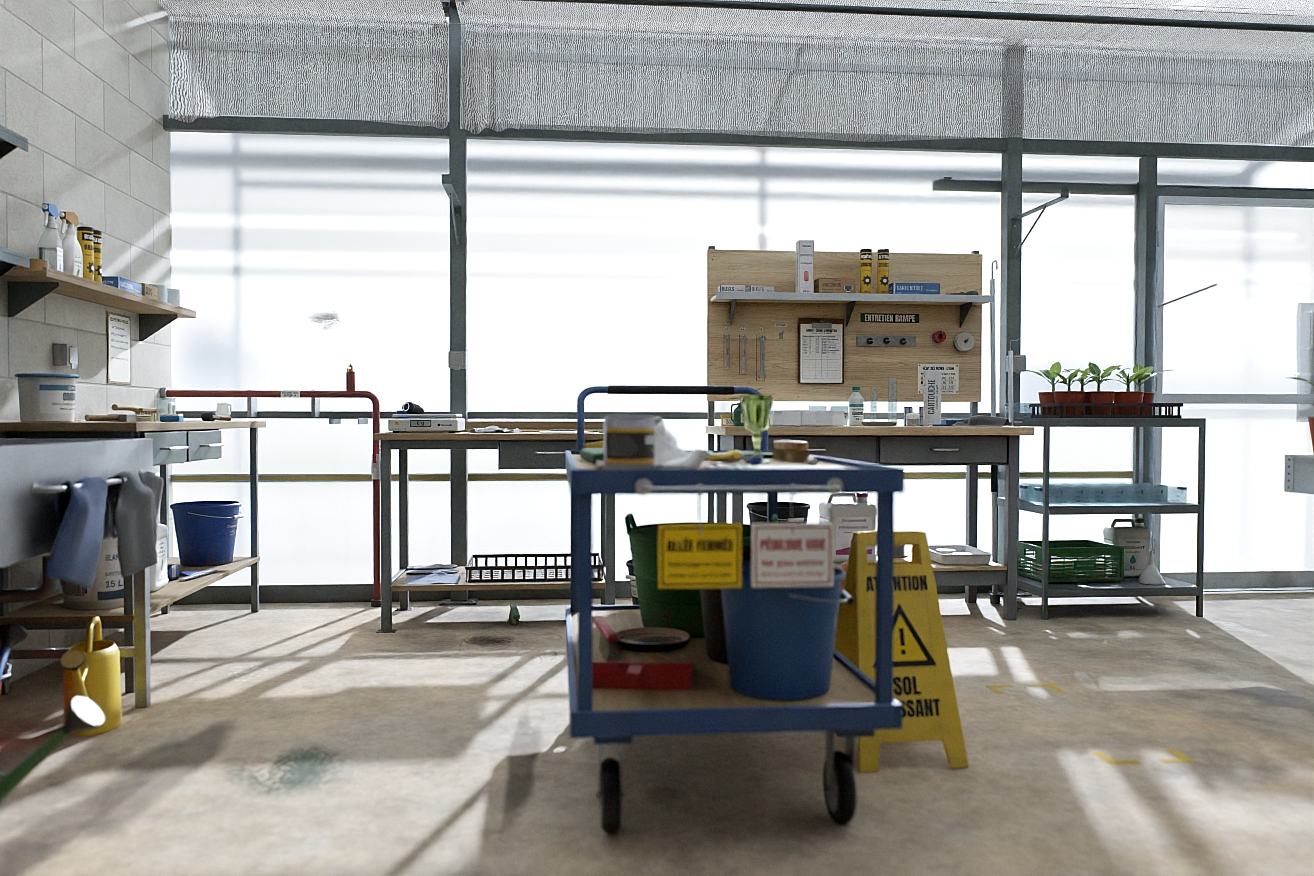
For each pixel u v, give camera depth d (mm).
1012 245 5244
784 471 2115
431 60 4837
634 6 4597
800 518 4617
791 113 5004
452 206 4725
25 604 3594
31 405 3370
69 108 3920
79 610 3456
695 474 2098
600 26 4846
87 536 2573
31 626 3351
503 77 4873
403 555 4849
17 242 3542
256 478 4774
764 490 2112
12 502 2375
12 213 3509
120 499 2840
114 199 4322
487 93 4815
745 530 3178
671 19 4734
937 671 2723
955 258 5080
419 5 4578
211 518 4468
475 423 4916
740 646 2252
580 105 4891
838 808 2246
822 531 2073
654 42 4937
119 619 3370
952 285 5082
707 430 4938
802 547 2070
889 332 5058
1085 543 5099
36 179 3671
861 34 4946
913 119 5084
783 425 4569
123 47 4410
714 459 2771
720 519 4933
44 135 3729
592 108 4900
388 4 4572
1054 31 4906
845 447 4530
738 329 4987
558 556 4860
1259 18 4749
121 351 4379
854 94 5051
